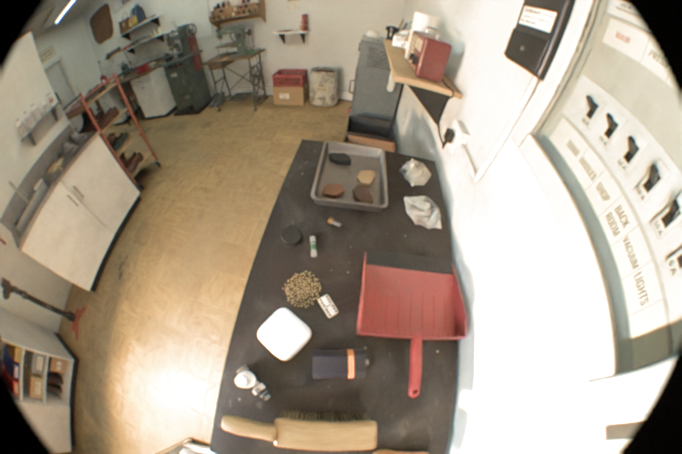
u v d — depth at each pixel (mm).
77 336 764
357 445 241
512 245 325
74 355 650
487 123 431
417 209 587
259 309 439
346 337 419
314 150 745
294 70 2419
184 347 1003
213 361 990
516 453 116
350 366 324
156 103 2264
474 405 275
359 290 480
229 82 2616
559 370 139
